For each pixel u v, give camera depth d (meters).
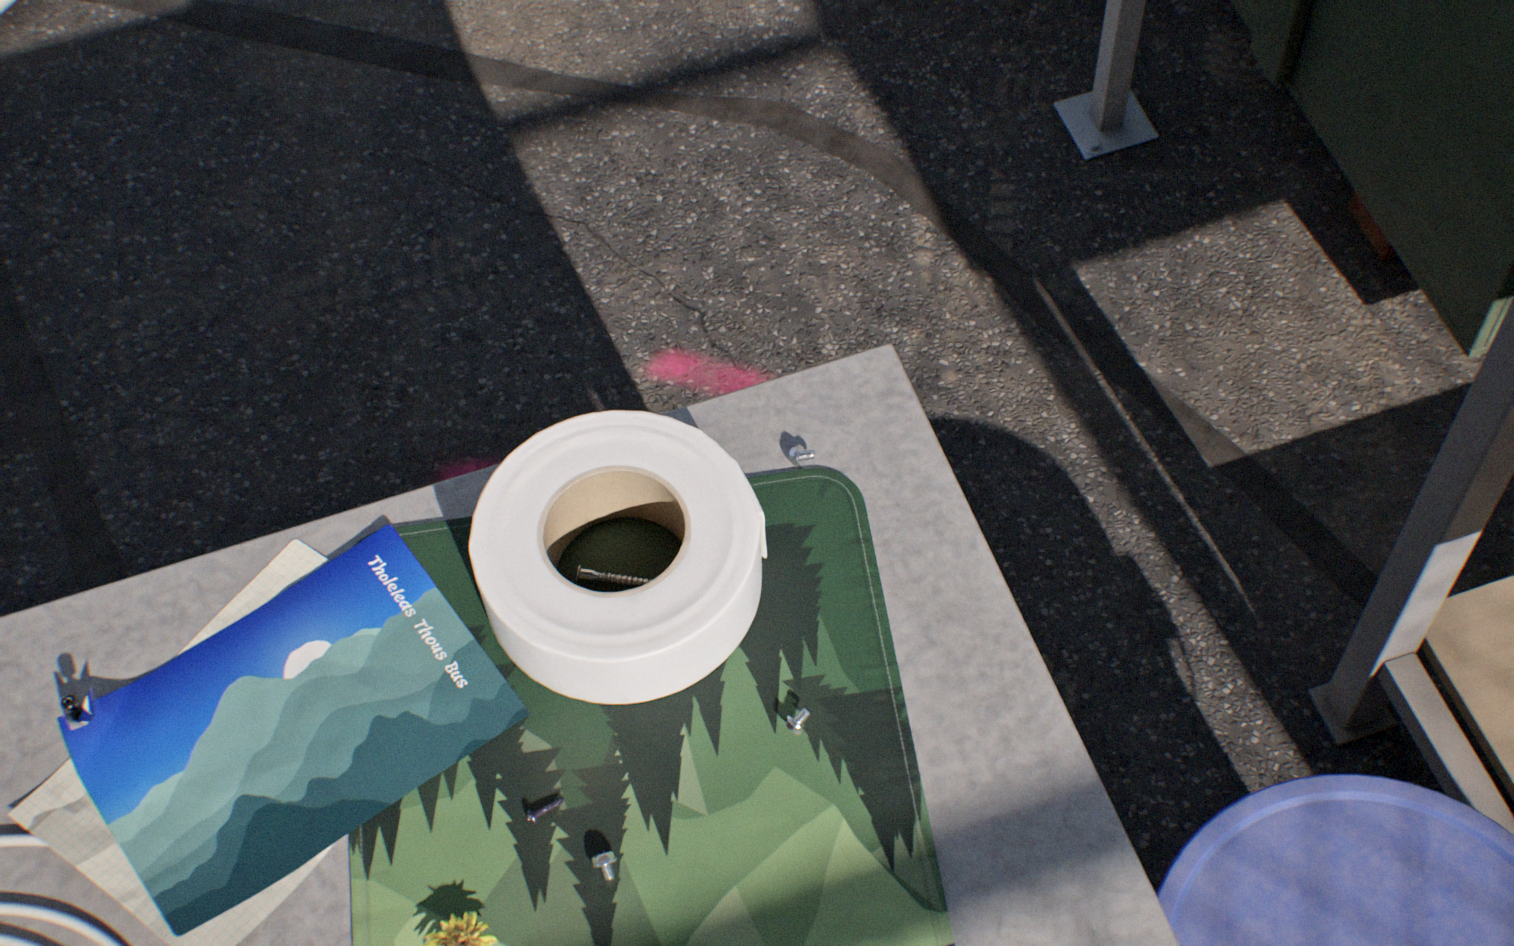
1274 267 2.175
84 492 2.069
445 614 1.116
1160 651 1.938
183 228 2.248
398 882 1.036
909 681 1.090
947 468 1.160
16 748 1.085
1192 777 1.870
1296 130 2.275
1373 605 1.733
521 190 2.264
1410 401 2.080
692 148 2.289
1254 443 2.059
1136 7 2.122
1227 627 1.950
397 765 1.068
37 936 1.030
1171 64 2.333
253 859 1.046
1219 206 2.222
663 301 2.176
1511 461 1.498
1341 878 1.432
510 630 1.055
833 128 2.298
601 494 1.119
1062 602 1.969
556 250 2.217
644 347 2.145
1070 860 1.034
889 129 2.295
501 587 1.063
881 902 1.022
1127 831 1.844
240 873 1.041
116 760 1.078
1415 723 1.738
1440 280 2.004
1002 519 2.021
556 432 1.114
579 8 2.408
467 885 1.034
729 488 1.091
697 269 2.198
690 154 2.284
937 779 1.059
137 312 2.189
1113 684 1.921
